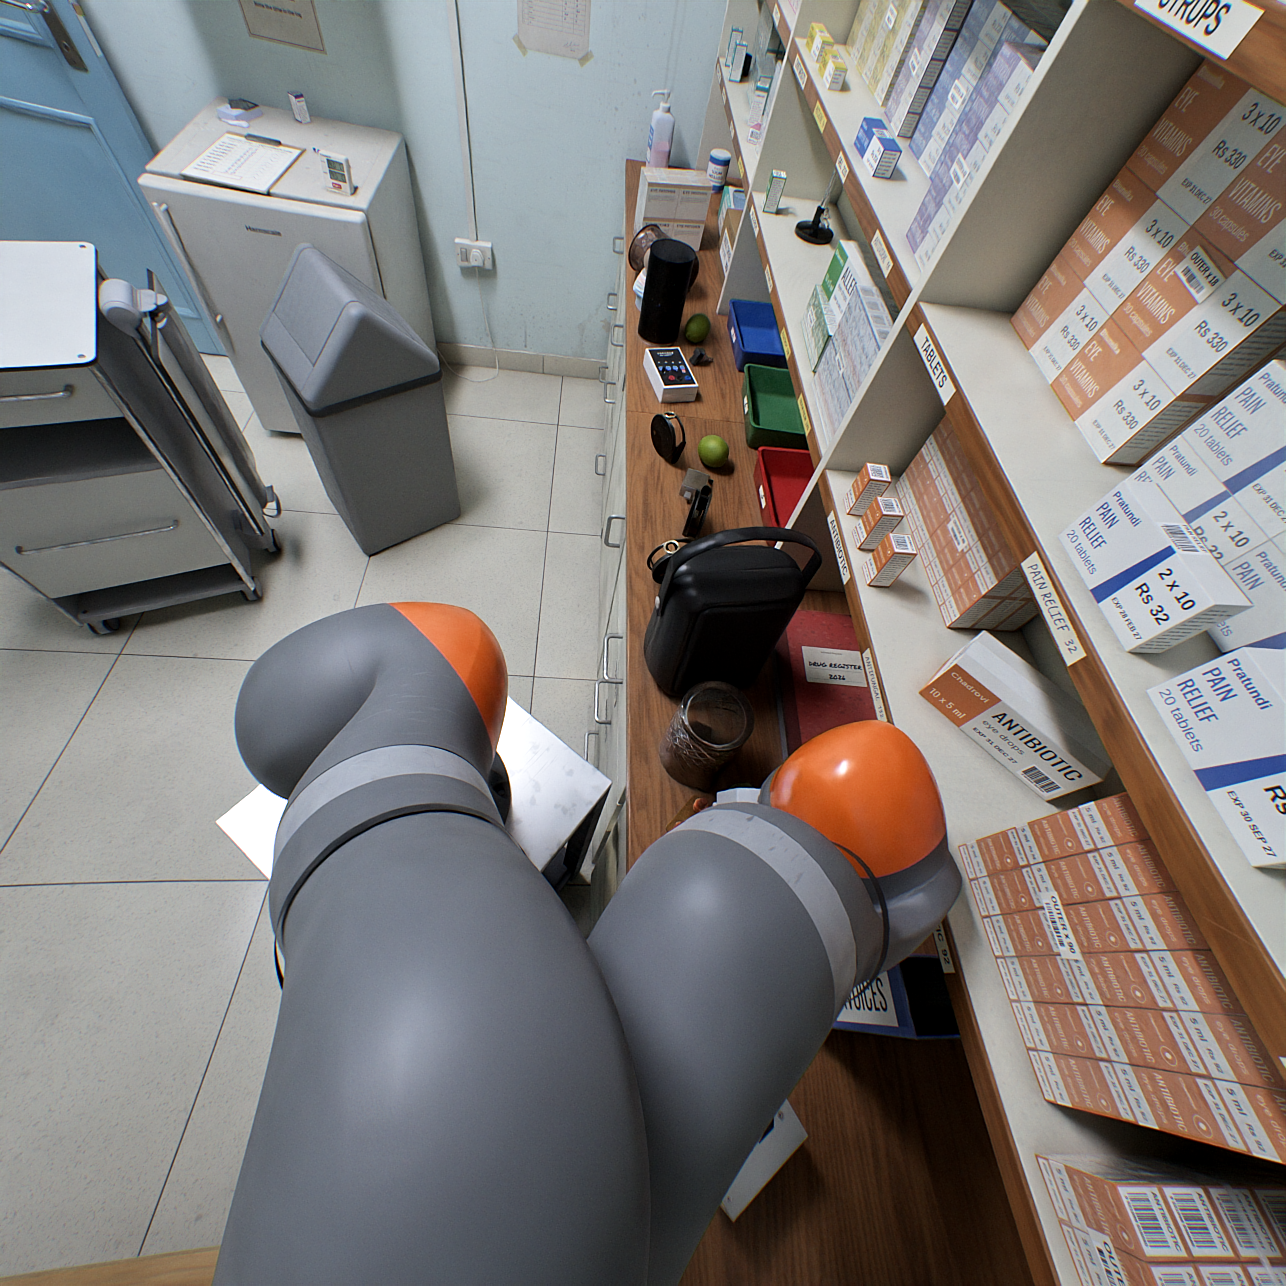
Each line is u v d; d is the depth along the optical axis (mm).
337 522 2101
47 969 1340
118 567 1573
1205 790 343
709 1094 268
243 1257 161
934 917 435
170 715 1660
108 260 2194
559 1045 175
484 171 2057
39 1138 1209
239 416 2321
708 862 322
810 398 909
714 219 1842
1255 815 321
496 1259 147
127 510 1452
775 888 314
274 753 479
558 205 2143
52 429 1397
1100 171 534
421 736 392
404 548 2077
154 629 1793
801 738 879
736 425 1297
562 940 208
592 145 1996
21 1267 1129
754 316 1498
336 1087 162
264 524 1867
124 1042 1288
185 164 1649
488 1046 168
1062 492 478
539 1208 154
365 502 1844
